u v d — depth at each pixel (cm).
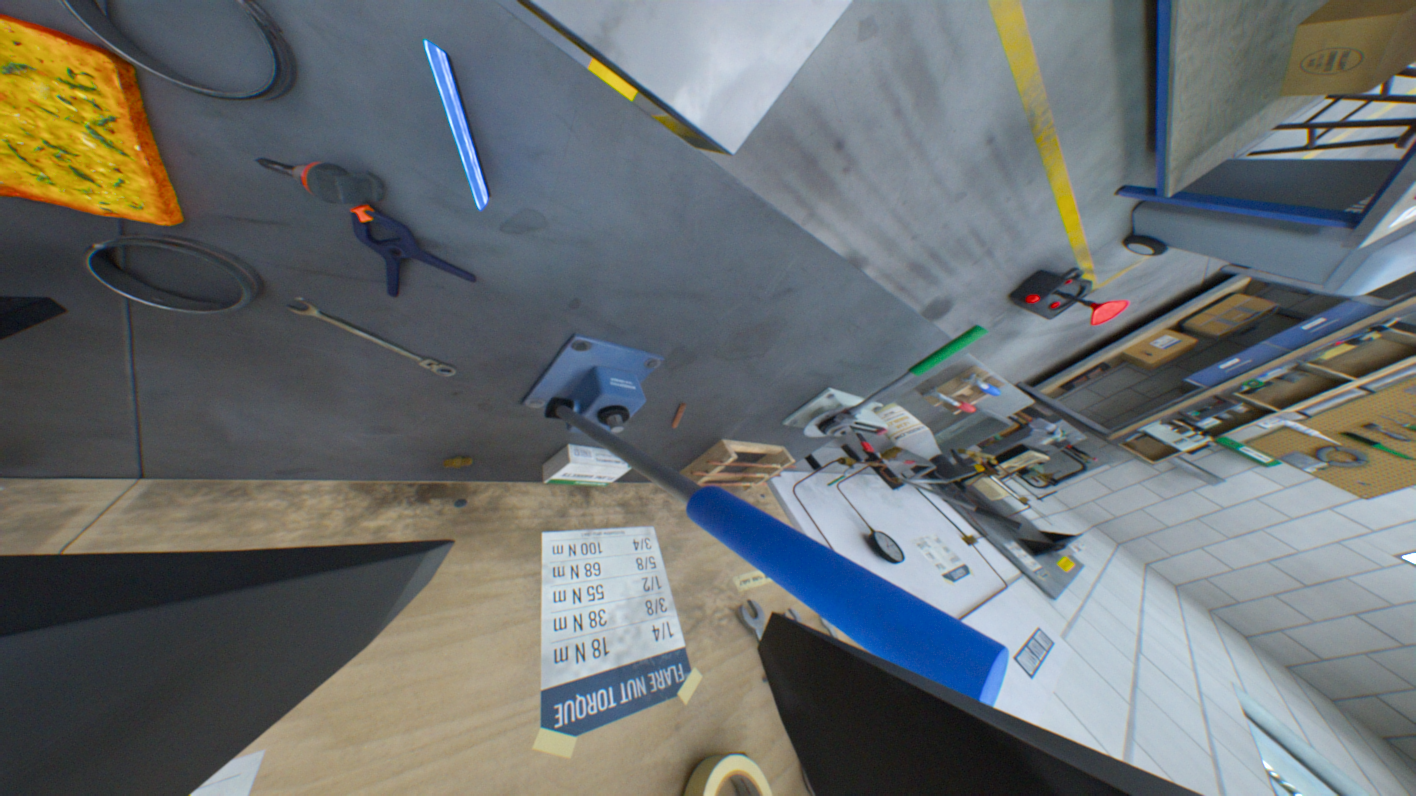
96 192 21.8
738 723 48.8
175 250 24.3
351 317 33.1
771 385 63.7
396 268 29.6
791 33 27.8
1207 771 97.4
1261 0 101.5
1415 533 228.7
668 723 44.9
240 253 27.0
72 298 26.2
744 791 42.0
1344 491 249.6
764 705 52.4
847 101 107.4
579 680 44.0
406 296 33.1
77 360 29.3
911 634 10.7
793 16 27.1
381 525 47.2
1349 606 235.3
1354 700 224.7
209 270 27.3
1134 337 302.0
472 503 55.7
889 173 130.3
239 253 27.0
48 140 19.8
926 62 105.6
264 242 27.0
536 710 39.9
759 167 114.8
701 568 67.1
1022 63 114.0
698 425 67.0
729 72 28.6
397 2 20.4
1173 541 292.9
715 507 18.0
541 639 45.5
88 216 23.2
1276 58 118.5
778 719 51.8
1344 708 225.9
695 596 61.6
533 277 35.3
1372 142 152.8
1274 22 108.1
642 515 70.7
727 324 48.5
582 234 33.5
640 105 93.4
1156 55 125.5
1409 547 228.5
